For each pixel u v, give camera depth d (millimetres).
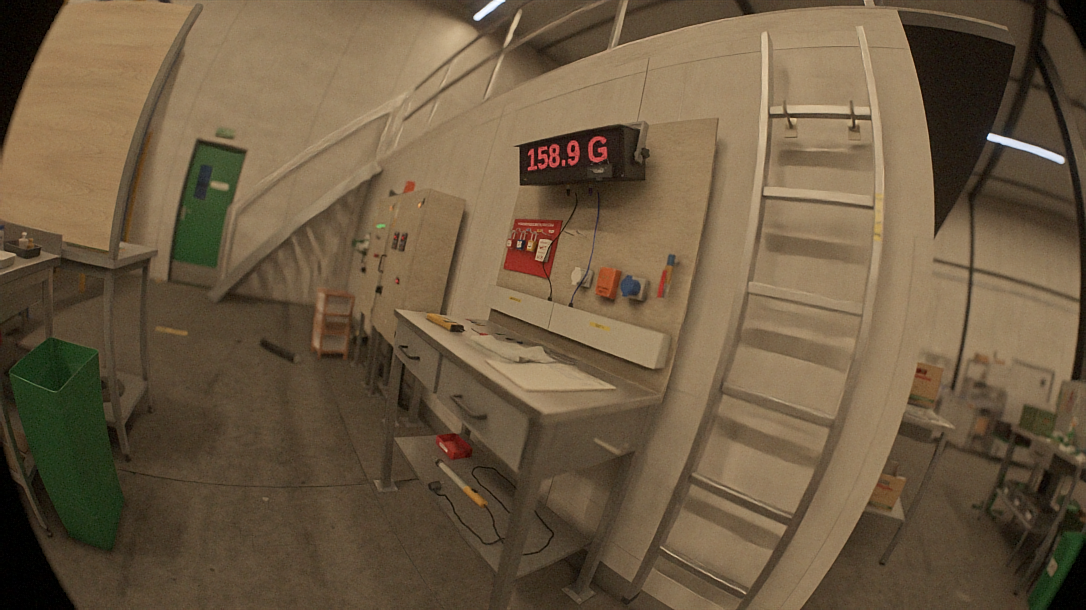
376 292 2320
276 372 2138
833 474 678
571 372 1050
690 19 4411
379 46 4336
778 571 695
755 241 831
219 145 3148
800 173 859
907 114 592
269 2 2784
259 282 3960
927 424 1104
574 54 6324
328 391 2207
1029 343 2880
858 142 721
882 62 625
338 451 1564
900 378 598
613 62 1477
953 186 1128
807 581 619
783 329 863
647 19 4729
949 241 5044
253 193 3655
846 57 717
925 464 2512
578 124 1588
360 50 4151
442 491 1154
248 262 3279
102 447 346
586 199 1376
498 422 805
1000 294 3783
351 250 4914
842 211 763
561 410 725
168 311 2114
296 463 1305
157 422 905
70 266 352
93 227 427
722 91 1063
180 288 2876
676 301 1044
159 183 2493
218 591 435
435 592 903
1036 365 1803
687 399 1041
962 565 665
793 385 816
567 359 1230
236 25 2571
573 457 804
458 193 2387
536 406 711
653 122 1274
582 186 1402
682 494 846
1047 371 1534
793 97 870
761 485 817
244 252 3724
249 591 522
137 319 1599
